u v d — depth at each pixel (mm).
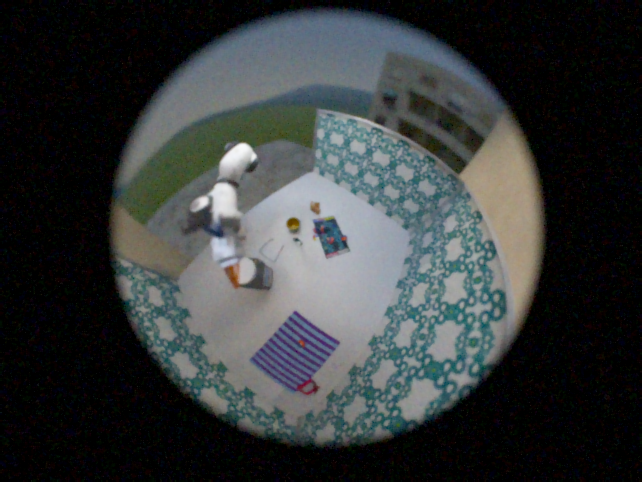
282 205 934
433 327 239
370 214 1030
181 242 1256
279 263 680
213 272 543
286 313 529
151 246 375
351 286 669
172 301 263
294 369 347
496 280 108
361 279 701
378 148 708
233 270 257
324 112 696
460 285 244
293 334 467
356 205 1064
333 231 868
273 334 445
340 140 835
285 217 874
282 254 715
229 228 274
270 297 560
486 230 212
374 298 638
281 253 718
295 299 582
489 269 149
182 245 1238
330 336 487
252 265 422
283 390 250
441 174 524
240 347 352
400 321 421
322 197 1053
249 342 386
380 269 754
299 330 485
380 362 297
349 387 256
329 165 1087
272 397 202
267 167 2756
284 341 435
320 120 784
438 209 660
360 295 642
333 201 1045
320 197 1049
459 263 302
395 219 1018
